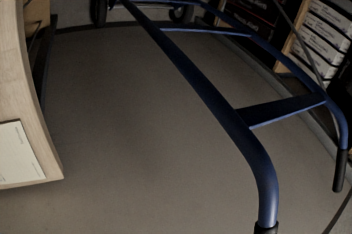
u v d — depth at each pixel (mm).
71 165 372
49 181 331
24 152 229
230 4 963
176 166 430
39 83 392
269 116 269
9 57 141
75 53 669
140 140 459
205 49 886
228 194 403
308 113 630
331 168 515
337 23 482
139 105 539
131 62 683
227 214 368
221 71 766
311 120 622
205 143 492
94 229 295
